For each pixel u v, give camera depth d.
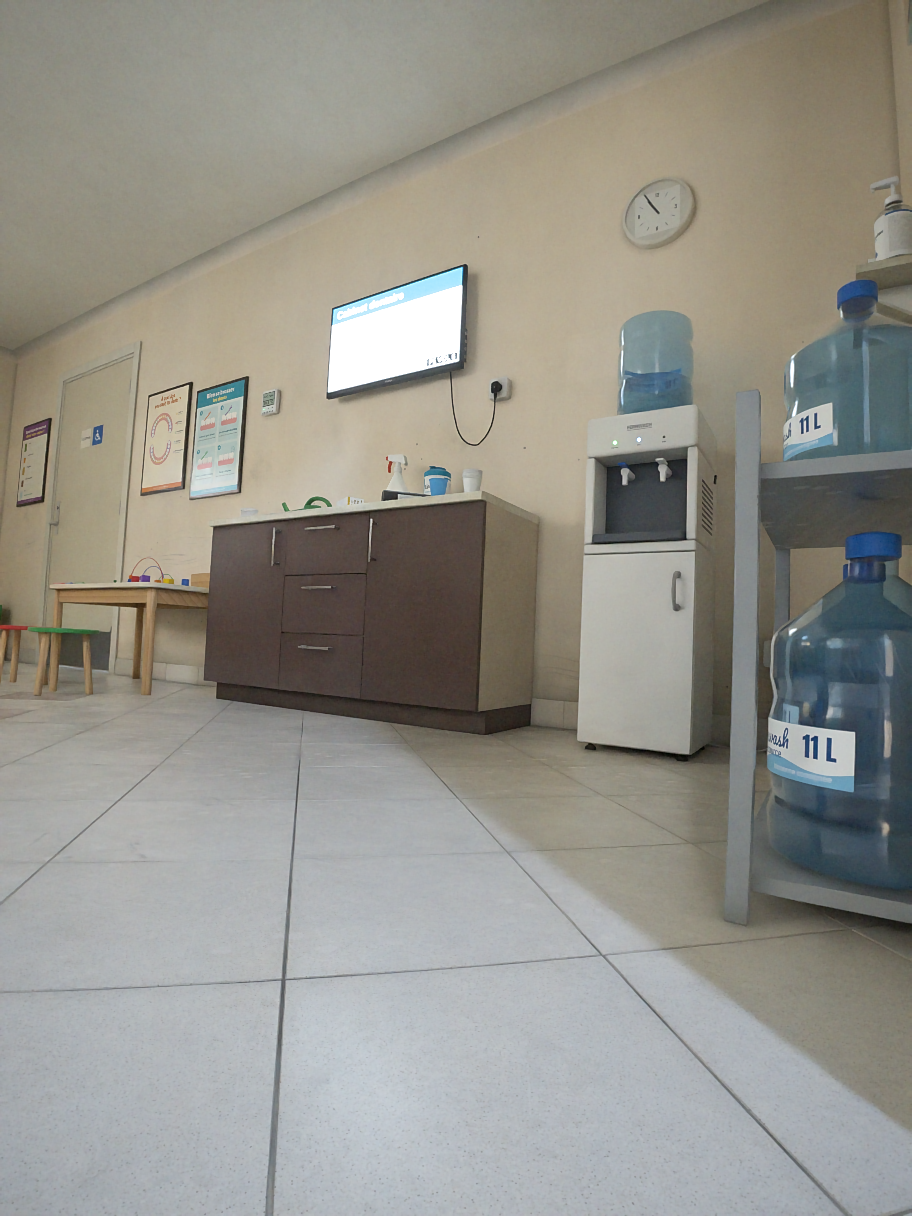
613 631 1.762
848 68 1.857
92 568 4.020
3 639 2.791
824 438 0.935
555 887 0.758
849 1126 0.371
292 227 3.188
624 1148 0.354
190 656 3.398
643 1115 0.381
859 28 1.844
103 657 3.876
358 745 1.708
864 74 1.832
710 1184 0.328
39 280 3.797
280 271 3.222
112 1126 0.350
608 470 1.922
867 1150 0.351
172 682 3.418
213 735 1.754
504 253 2.494
